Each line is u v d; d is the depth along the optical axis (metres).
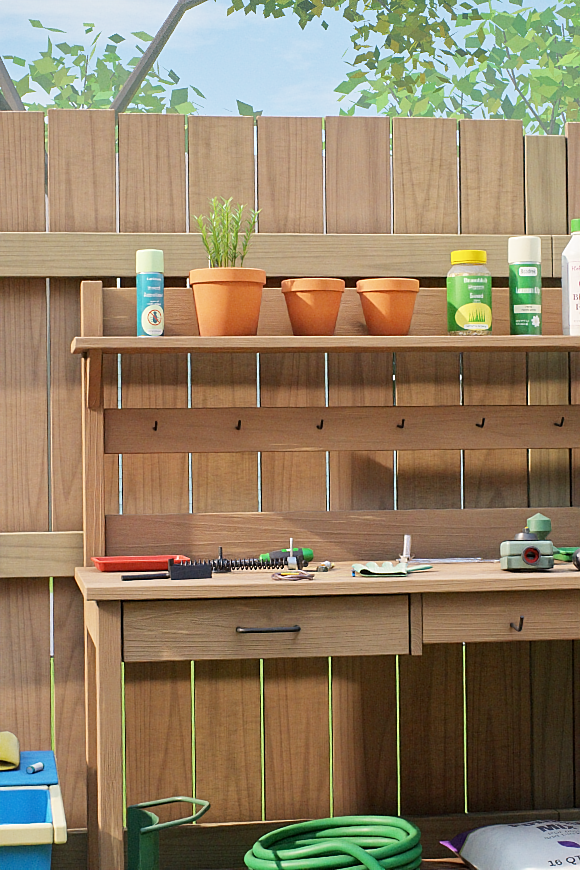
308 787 3.851
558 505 3.931
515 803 3.915
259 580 3.231
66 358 3.782
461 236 3.864
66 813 3.776
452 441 3.792
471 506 3.905
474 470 3.906
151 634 3.173
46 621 3.774
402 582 3.210
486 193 3.914
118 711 3.156
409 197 3.889
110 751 3.153
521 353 3.923
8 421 3.765
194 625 3.184
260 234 3.802
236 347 3.573
